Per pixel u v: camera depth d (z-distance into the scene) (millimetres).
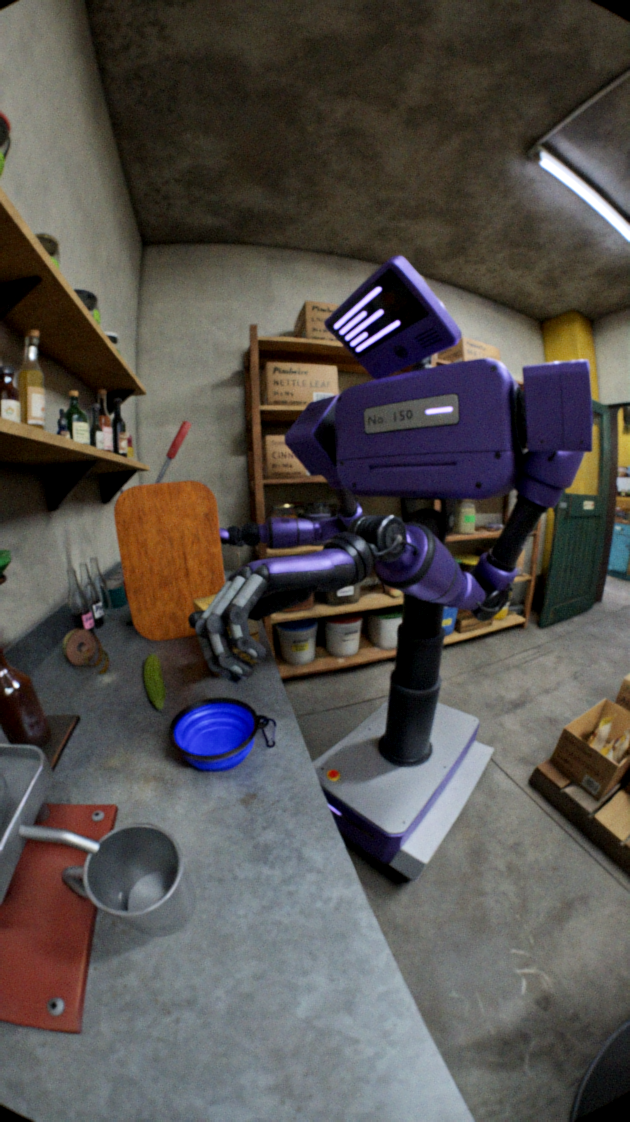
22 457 520
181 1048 71
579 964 309
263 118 672
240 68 419
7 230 232
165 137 694
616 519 3382
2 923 118
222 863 245
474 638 2347
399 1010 103
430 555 558
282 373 1546
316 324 1525
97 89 350
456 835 856
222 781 358
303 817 306
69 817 258
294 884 225
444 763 933
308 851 262
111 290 1074
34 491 672
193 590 768
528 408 502
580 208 880
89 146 497
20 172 299
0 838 132
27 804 162
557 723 1298
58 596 772
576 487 2368
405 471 755
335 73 456
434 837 744
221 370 1771
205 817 301
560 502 2098
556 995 258
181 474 1850
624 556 3279
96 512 1108
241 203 1211
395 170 964
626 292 1427
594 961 297
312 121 698
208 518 746
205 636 414
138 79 380
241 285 1663
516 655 2018
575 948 357
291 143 822
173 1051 68
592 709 995
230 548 2025
